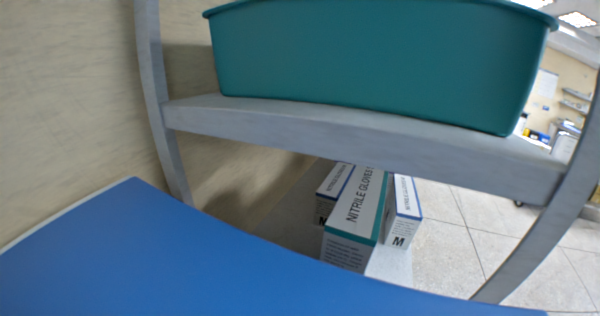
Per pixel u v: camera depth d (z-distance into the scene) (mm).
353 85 169
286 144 152
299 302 91
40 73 99
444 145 105
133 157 232
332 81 175
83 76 145
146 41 161
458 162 105
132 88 207
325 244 244
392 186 592
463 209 1413
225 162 428
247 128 161
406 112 161
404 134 114
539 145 1324
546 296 604
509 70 105
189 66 282
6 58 60
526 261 101
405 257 450
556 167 80
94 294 72
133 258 101
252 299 90
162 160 241
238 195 500
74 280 74
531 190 88
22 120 93
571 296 526
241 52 195
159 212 144
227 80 222
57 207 140
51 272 71
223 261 110
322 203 510
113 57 171
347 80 169
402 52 138
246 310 85
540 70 2443
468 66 120
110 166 202
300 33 162
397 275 404
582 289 521
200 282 95
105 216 129
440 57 127
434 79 137
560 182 76
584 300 456
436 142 107
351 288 98
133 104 215
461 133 127
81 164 165
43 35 88
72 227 110
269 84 202
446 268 925
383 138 120
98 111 173
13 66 70
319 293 96
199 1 252
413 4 115
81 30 124
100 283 79
